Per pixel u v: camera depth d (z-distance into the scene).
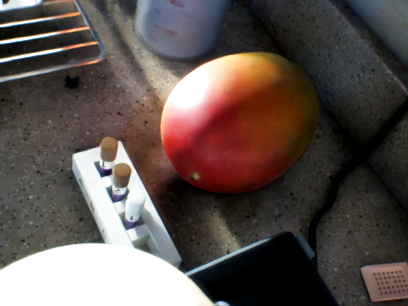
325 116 0.512
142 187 0.388
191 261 0.386
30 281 0.097
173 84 0.488
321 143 0.489
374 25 0.462
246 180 0.373
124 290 0.088
